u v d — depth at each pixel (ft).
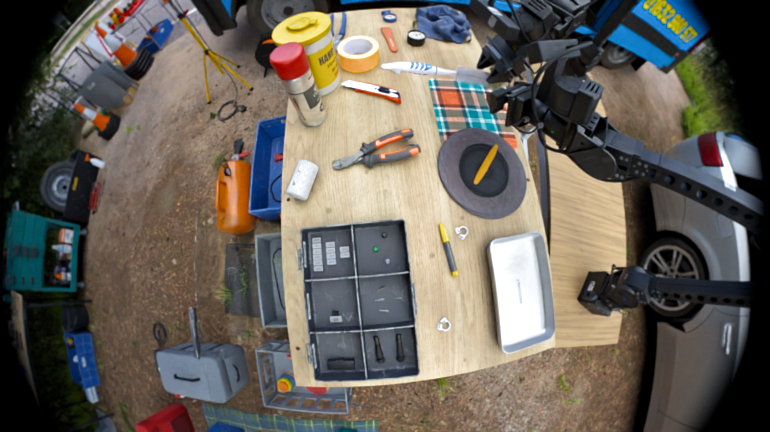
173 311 3.876
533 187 1.520
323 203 1.514
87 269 4.046
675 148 2.657
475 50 1.815
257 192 3.850
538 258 1.375
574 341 1.449
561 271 1.578
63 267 3.422
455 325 1.346
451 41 1.839
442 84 1.704
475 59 1.785
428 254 1.439
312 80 1.252
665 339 2.622
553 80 0.829
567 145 1.000
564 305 1.519
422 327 1.349
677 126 4.981
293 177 1.406
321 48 1.247
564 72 1.925
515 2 3.901
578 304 1.514
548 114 0.942
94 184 4.404
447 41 1.838
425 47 1.813
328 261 1.412
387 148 1.587
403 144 1.592
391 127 1.622
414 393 3.583
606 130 0.722
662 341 2.708
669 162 0.513
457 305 1.371
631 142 0.652
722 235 1.425
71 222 3.674
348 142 1.602
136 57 4.860
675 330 2.348
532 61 0.747
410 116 1.641
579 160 0.884
